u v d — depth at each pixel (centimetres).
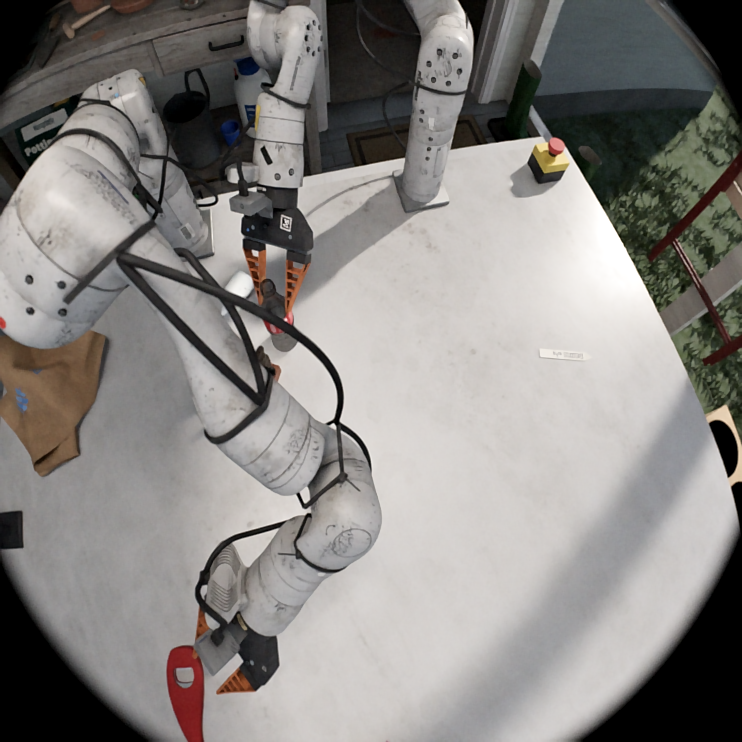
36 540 54.8
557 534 58.6
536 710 48.3
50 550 54.5
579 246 81.7
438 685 50.1
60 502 57.7
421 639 52.6
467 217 83.7
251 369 29.1
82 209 19.9
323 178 87.4
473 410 66.6
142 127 52.4
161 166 58.8
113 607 52.1
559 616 53.7
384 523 59.0
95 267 20.5
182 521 58.0
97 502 58.2
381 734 47.3
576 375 69.7
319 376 68.3
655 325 74.5
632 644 51.4
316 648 51.8
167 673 48.2
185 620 52.3
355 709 48.6
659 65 214.4
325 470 36.8
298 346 70.4
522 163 91.2
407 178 80.7
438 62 57.3
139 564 55.0
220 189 147.8
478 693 49.6
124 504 58.4
